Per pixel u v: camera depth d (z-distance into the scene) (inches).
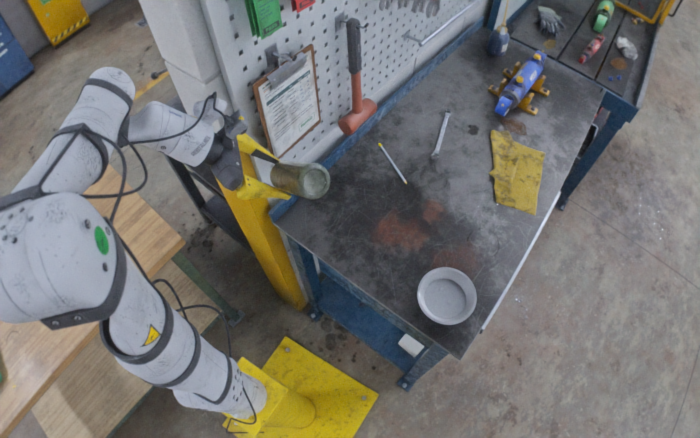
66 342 36.54
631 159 93.47
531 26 68.15
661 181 89.76
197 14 22.06
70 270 8.90
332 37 33.61
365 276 39.58
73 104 106.22
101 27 130.32
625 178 90.04
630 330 69.69
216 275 77.16
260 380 33.88
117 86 17.45
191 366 16.74
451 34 58.43
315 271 56.90
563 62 62.40
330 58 35.30
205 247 80.42
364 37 37.78
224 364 21.48
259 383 32.16
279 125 32.48
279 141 33.73
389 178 45.83
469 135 49.43
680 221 83.20
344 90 40.71
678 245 79.65
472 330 36.53
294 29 29.05
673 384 62.87
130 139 19.81
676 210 84.94
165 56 27.04
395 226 42.54
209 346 20.03
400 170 46.44
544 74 56.65
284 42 29.05
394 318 50.16
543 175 46.20
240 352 69.20
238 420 30.66
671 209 85.10
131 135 19.82
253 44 26.53
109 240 11.06
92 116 14.98
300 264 52.58
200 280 53.68
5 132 101.69
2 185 90.07
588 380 65.10
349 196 44.55
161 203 86.23
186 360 16.40
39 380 34.00
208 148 22.68
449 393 65.31
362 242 41.56
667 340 67.89
